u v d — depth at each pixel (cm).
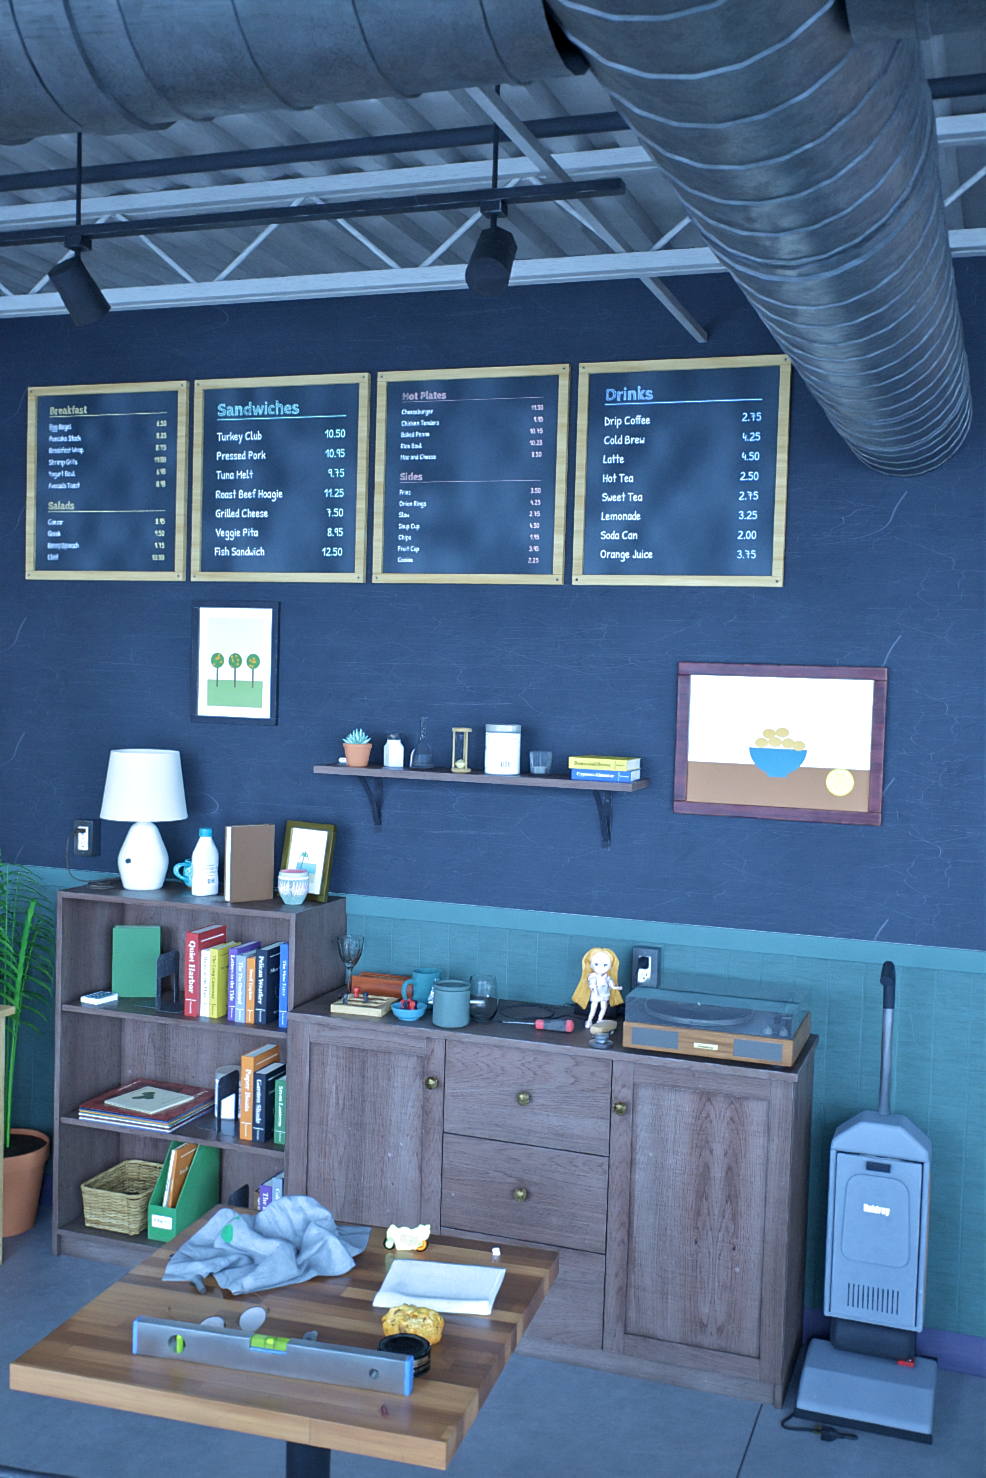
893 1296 362.3
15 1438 337.2
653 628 403.9
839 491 385.4
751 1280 360.9
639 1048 367.2
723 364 392.2
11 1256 438.5
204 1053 456.0
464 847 425.6
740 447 392.8
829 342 228.3
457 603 423.4
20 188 303.0
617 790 388.4
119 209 354.7
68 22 140.1
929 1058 383.0
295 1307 242.7
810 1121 391.4
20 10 140.9
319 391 434.7
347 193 338.7
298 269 420.5
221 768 452.2
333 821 439.7
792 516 389.8
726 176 153.8
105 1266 433.3
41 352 468.8
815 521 387.8
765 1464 335.7
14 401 473.1
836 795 387.4
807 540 388.7
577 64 143.5
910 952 382.8
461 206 260.5
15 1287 417.2
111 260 414.3
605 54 128.2
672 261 309.0
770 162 148.8
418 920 430.5
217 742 452.3
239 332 444.2
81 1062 446.4
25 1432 339.9
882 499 381.7
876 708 381.6
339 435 433.0
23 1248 444.6
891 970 358.8
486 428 417.2
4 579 477.1
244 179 340.7
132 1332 232.0
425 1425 206.2
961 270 372.9
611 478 405.2
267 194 340.9
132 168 292.3
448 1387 217.3
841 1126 373.3
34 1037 479.9
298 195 339.7
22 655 475.8
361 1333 234.0
